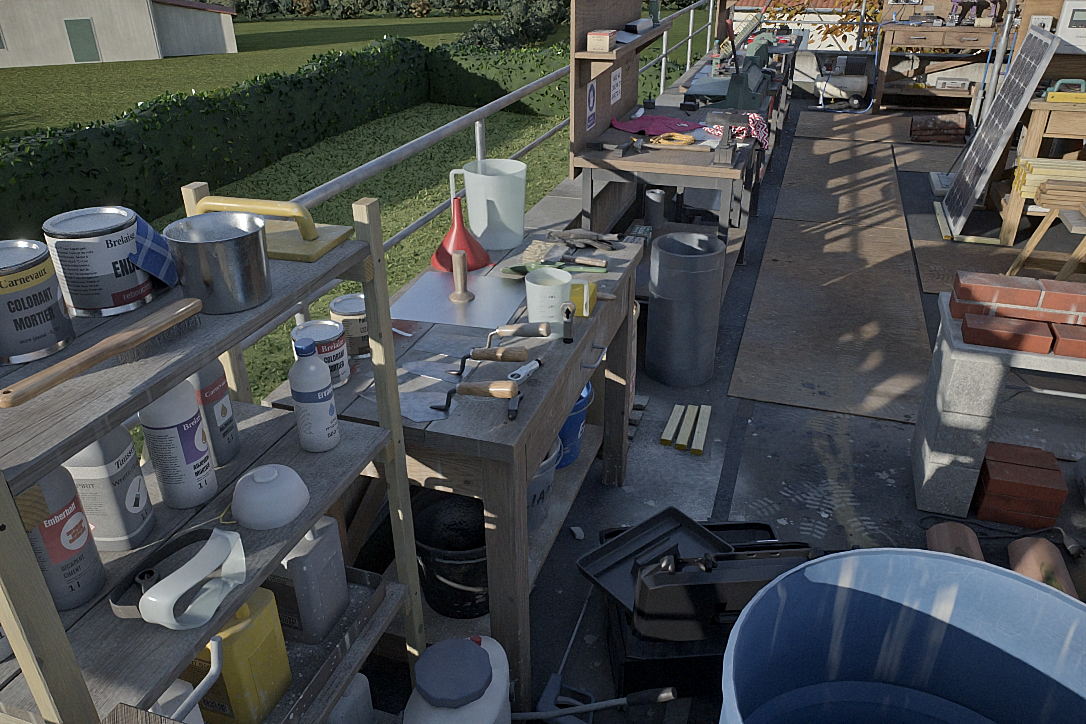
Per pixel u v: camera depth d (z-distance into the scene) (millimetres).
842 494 2764
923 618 953
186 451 1239
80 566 1080
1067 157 5299
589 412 2927
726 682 760
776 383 3423
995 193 5292
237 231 1129
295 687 1436
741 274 4534
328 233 1314
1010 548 2499
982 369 2409
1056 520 2632
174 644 1038
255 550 1196
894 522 2628
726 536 2427
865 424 3152
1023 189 3651
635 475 2870
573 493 2454
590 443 2693
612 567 2010
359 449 1427
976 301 2477
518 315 2039
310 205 2227
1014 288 2422
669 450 3006
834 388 3382
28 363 957
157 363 948
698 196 5018
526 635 1865
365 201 1308
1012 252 4776
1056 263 3899
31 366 944
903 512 2676
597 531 2604
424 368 1791
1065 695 882
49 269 954
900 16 8491
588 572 1956
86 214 1088
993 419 2467
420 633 1754
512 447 1525
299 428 1404
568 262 2362
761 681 950
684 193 5004
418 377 1760
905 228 5174
